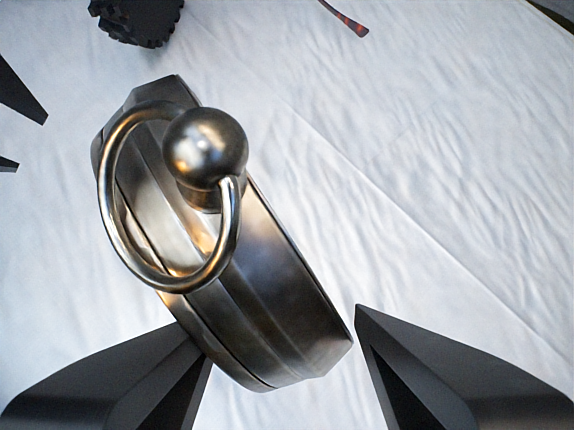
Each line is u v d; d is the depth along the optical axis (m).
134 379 0.076
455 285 0.378
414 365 0.088
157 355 0.089
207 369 0.122
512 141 0.440
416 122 0.438
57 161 0.387
